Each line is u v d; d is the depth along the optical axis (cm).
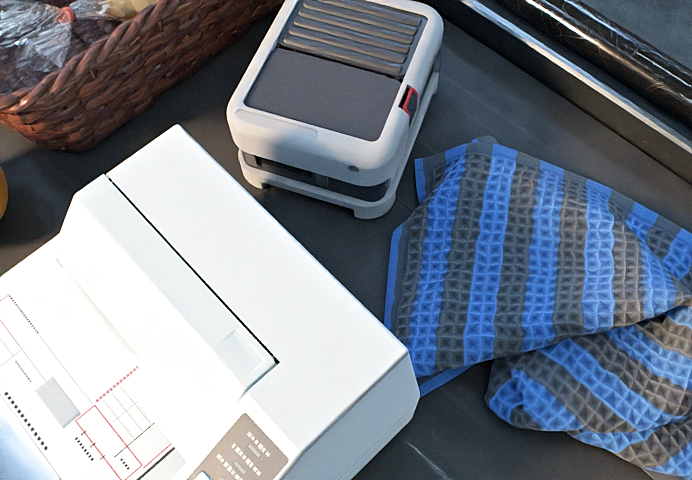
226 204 34.5
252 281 32.7
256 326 31.7
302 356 31.1
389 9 45.8
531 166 46.1
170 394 33.2
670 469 37.7
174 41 45.9
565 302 38.9
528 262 41.8
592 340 39.2
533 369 38.6
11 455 34.1
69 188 46.5
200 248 33.4
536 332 38.4
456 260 42.5
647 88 49.9
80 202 34.4
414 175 47.5
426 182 46.7
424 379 40.8
